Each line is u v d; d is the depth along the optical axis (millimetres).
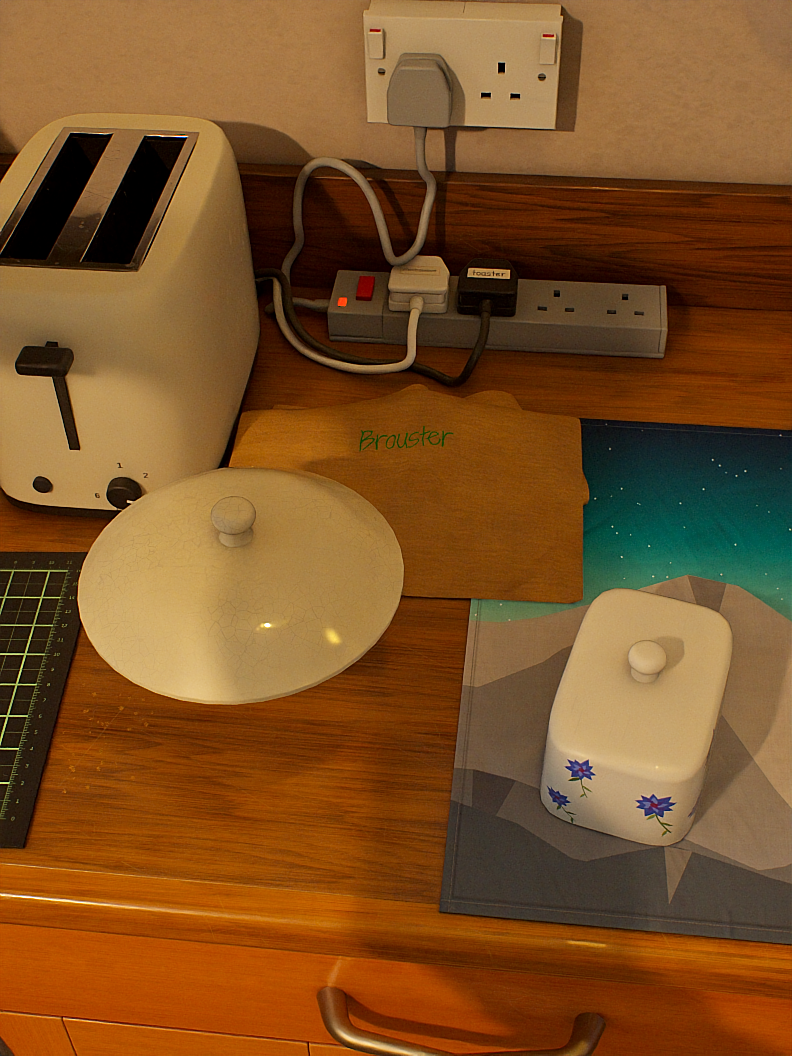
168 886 780
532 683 878
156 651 757
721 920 756
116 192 958
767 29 1017
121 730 860
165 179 1038
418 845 796
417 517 962
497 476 986
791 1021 811
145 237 914
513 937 753
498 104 1045
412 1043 824
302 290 1200
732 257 1132
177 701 875
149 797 823
